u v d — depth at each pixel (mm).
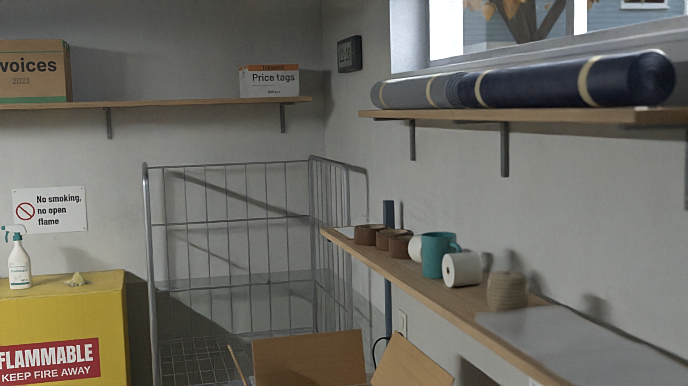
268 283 3721
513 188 1881
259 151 3737
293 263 3828
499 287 1512
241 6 3652
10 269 3258
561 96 1408
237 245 3757
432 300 1639
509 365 1836
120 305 3198
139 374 3712
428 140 2425
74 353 3175
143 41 3569
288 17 3706
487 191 2025
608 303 1515
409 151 2605
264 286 3807
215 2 3624
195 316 3745
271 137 3743
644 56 1205
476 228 2106
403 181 2682
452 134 2234
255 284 3707
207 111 3664
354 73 3221
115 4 3526
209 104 3579
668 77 1216
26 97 3218
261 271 3796
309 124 3779
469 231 2153
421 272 1914
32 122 3496
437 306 1604
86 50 3517
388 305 2715
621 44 1430
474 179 2101
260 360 2046
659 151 1341
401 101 2273
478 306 1581
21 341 3125
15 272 3258
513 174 1877
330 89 3644
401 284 1827
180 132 3645
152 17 3567
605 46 1479
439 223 2372
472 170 2111
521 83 1547
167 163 3646
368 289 3190
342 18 3362
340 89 3462
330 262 3838
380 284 3019
